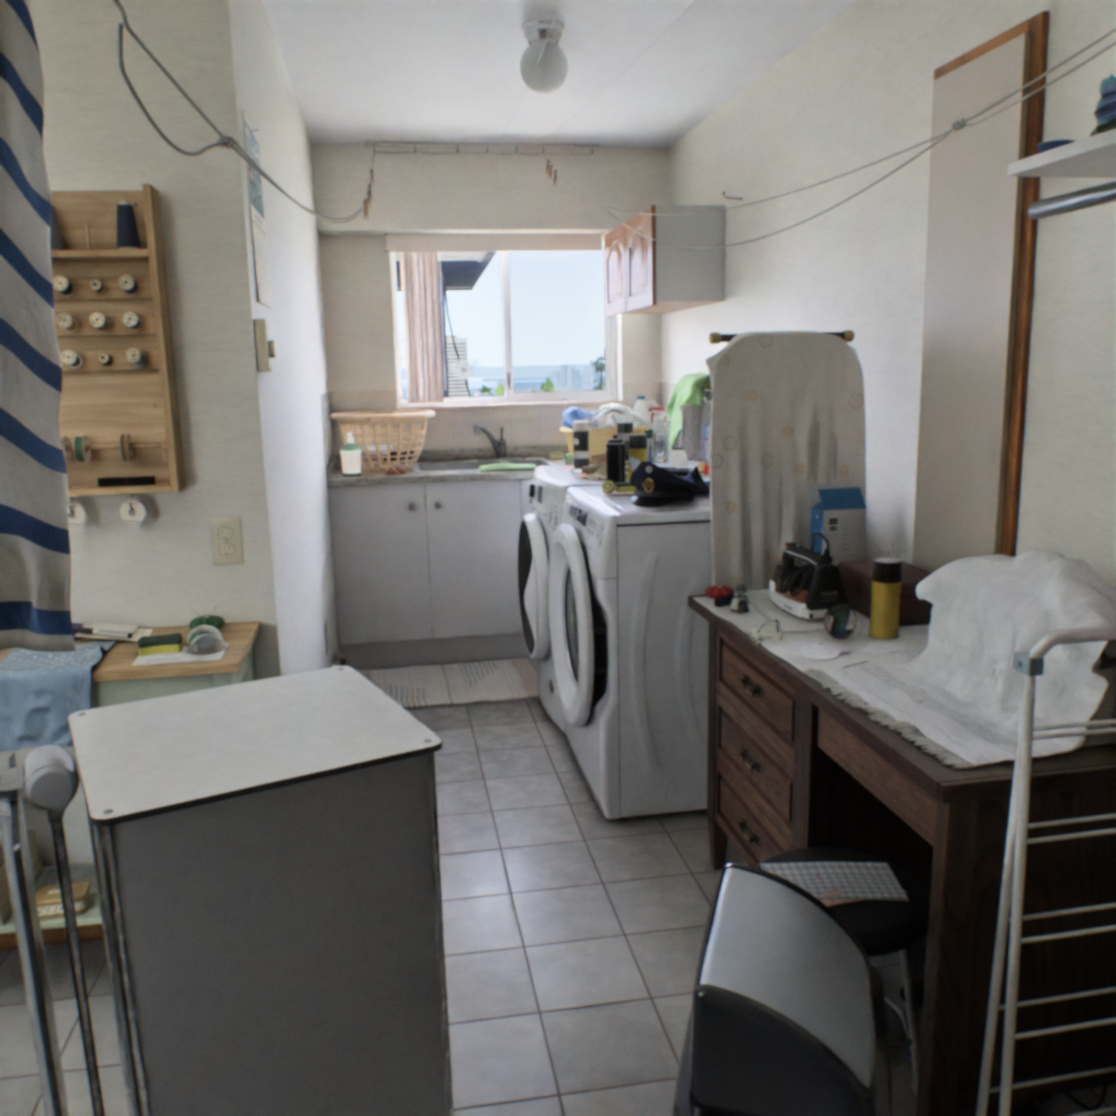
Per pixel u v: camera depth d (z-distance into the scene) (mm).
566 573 3293
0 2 518
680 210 4015
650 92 3791
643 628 2860
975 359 2320
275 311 2681
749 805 2363
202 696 1560
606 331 5144
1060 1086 1626
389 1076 1403
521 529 3978
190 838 1204
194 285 2175
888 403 2811
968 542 2393
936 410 2501
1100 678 1540
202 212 2149
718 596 2610
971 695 1774
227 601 2319
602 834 2915
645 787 2965
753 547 2801
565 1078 1910
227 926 1246
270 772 1255
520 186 4689
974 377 2329
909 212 2637
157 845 1185
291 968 1299
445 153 4561
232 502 2278
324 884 1304
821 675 1954
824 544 2633
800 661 2073
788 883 1425
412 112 4001
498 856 2798
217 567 2301
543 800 3155
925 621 2330
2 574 492
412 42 3141
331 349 4829
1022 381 2183
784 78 3386
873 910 1662
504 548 4549
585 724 3128
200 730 1409
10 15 527
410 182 4602
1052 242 2076
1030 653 1333
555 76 2998
